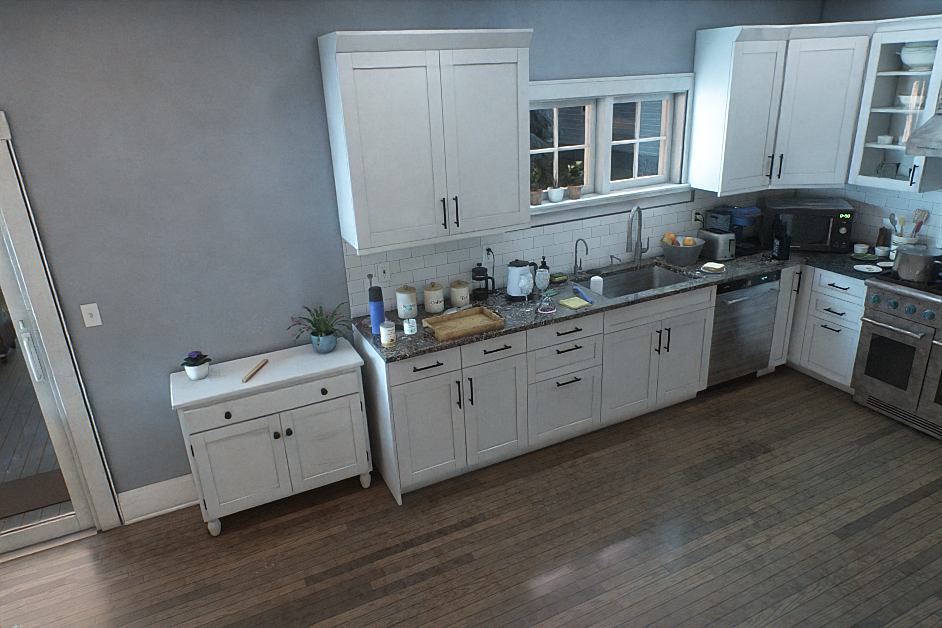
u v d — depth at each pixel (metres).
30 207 2.744
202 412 2.973
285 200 3.236
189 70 2.871
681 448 3.800
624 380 3.901
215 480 3.113
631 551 3.012
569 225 4.070
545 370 3.591
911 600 2.672
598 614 2.673
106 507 3.283
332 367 3.205
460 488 3.526
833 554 2.938
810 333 4.393
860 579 2.791
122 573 3.019
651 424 4.068
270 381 3.084
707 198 4.541
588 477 3.570
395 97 3.006
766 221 4.441
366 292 3.581
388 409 3.206
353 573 2.955
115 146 2.833
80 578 3.000
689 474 3.557
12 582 2.995
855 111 4.070
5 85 2.596
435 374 3.256
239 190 3.123
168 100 2.870
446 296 3.822
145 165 2.908
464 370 3.330
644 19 3.862
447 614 2.707
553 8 3.573
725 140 4.020
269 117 3.082
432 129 3.129
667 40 3.984
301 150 3.196
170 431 3.333
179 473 3.424
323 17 3.054
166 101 2.868
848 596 2.706
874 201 4.406
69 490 3.228
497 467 3.698
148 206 2.965
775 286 4.267
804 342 4.451
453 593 2.815
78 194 2.826
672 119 4.309
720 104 3.999
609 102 3.932
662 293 3.760
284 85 3.069
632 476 3.562
